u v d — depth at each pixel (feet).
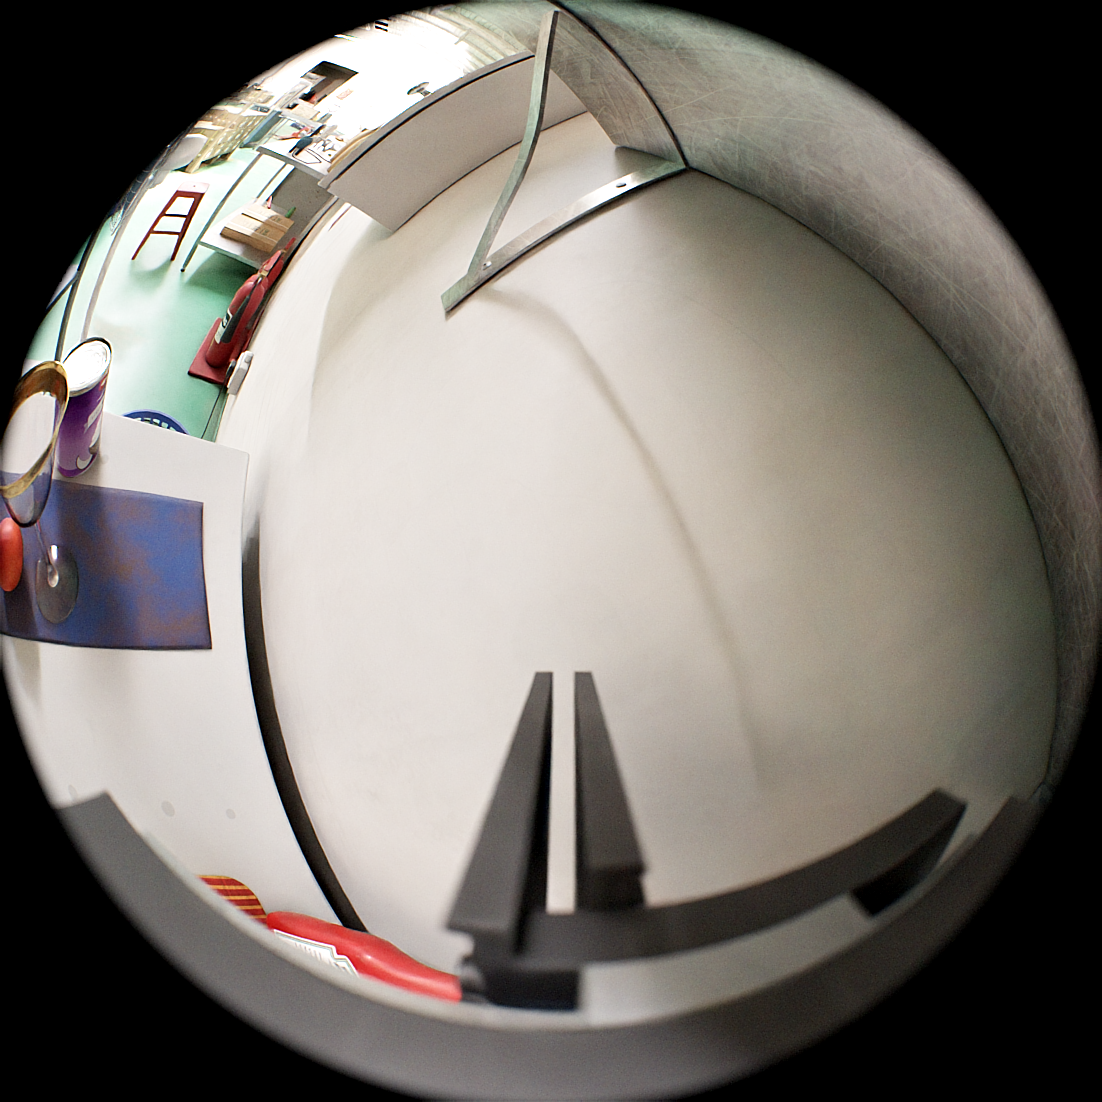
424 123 0.600
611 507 0.448
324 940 0.343
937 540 0.242
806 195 0.243
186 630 0.662
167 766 0.423
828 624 0.307
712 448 0.394
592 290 0.510
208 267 3.060
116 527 0.498
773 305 0.361
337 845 0.700
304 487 0.925
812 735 0.293
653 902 0.328
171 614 0.630
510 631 0.496
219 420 3.094
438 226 0.878
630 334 0.465
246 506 1.334
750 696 0.338
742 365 0.382
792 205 0.294
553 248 0.574
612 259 0.500
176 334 2.583
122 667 0.418
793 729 0.306
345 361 0.946
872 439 0.294
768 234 0.360
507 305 0.602
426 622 0.578
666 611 0.399
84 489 0.370
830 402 0.323
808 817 0.269
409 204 0.987
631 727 0.397
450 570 0.565
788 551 0.339
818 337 0.329
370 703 0.637
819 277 0.322
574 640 0.448
